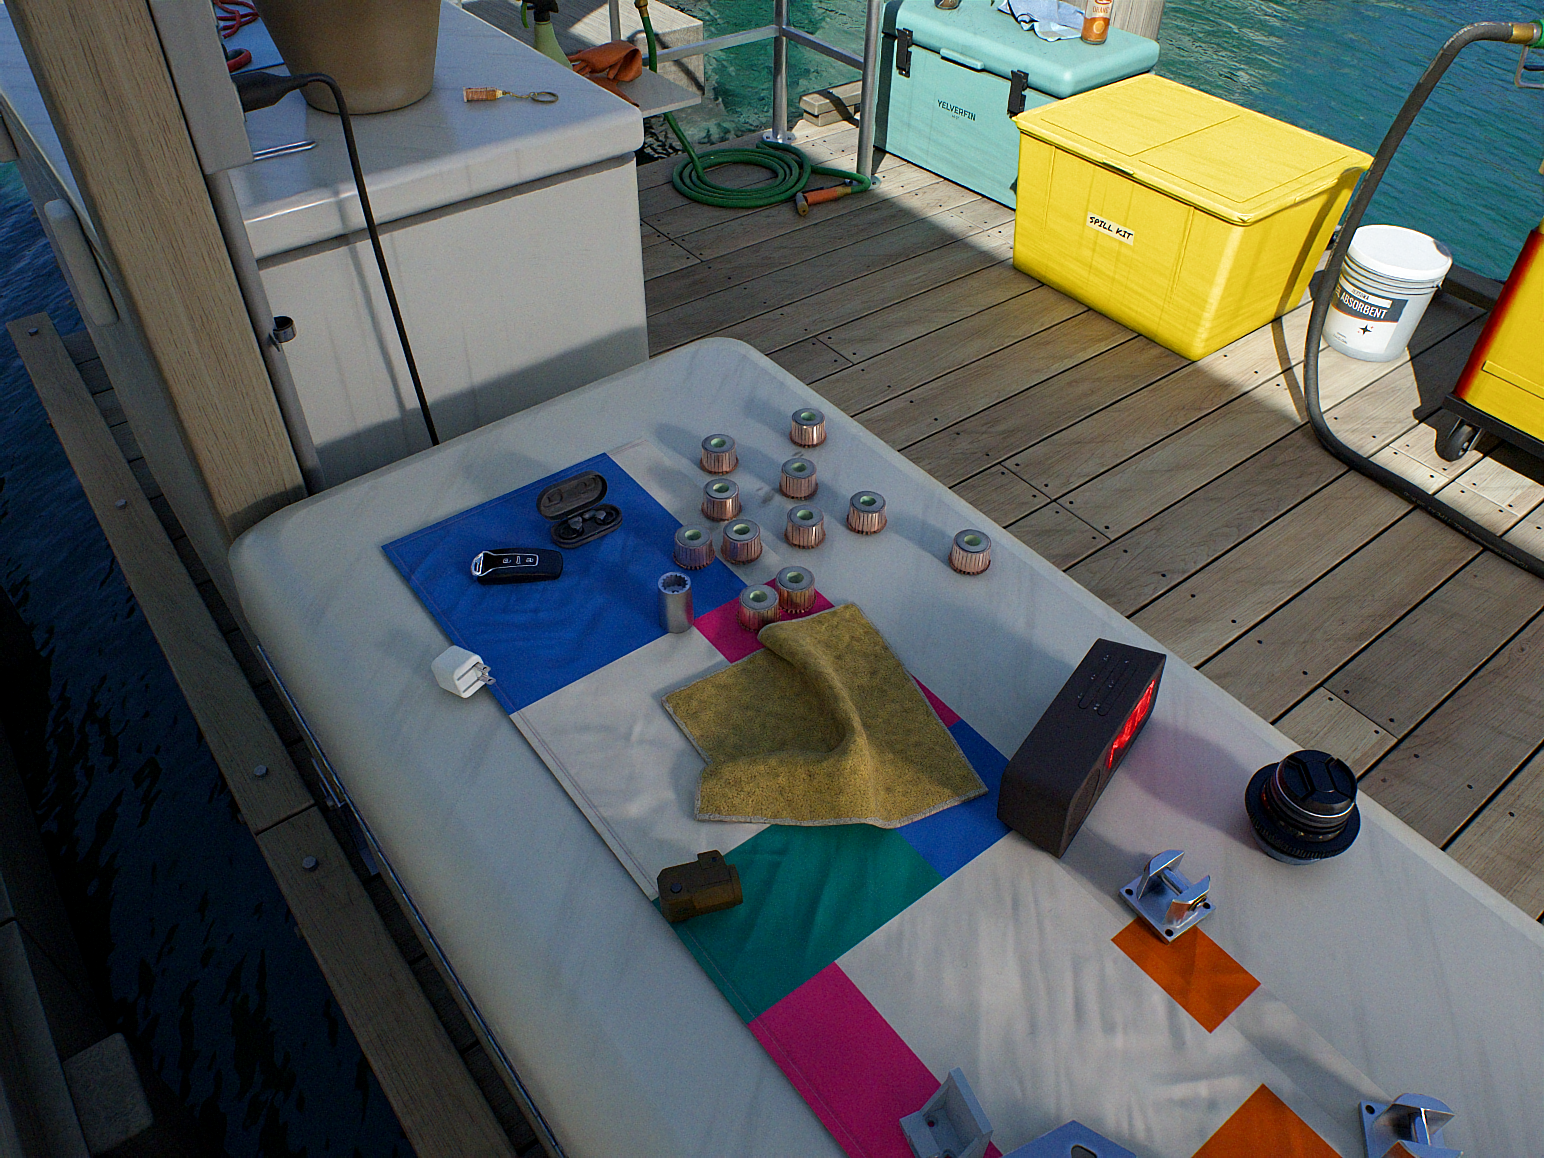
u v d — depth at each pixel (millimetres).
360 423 1274
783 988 744
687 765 876
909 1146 671
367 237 1161
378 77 1214
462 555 1047
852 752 831
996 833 836
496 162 1200
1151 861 776
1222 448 2249
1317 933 777
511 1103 1291
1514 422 2092
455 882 817
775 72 3193
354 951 1341
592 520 1072
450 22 1487
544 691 928
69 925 1748
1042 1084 700
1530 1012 734
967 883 804
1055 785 781
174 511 1926
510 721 910
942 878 807
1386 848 827
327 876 1414
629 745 889
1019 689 938
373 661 957
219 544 1359
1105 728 816
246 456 1106
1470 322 2654
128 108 874
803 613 1000
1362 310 2434
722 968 753
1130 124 2516
